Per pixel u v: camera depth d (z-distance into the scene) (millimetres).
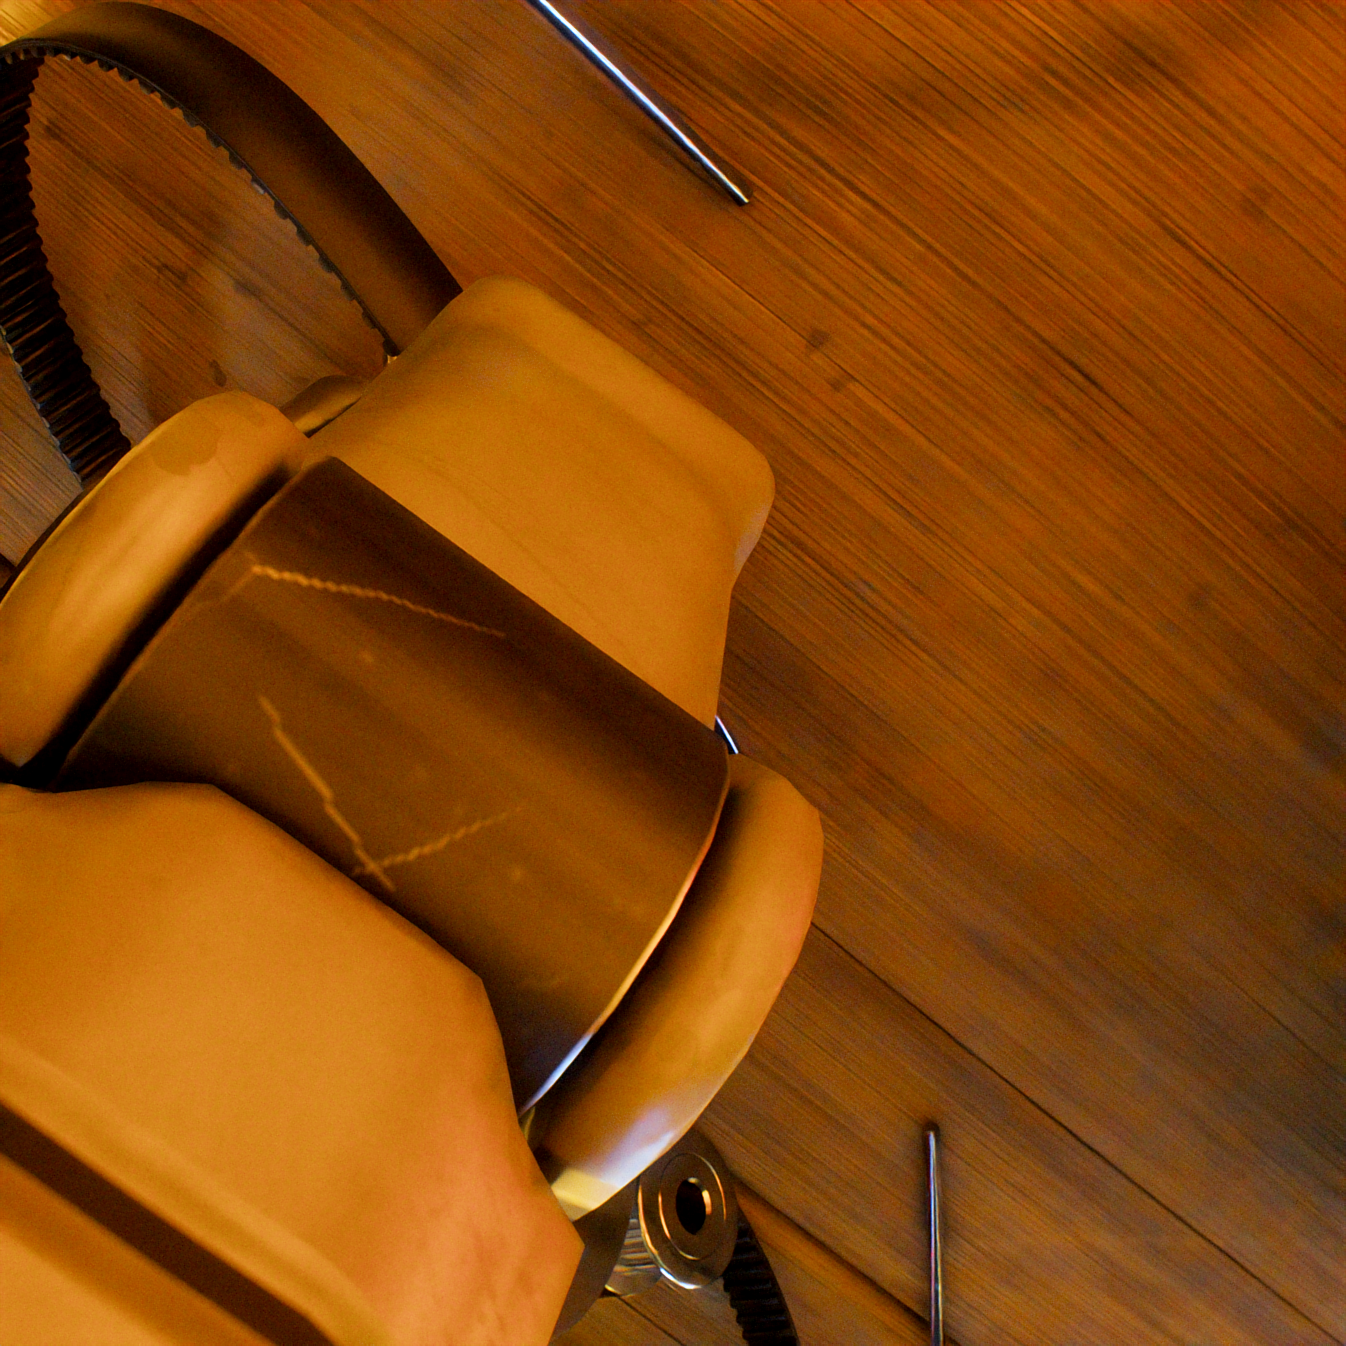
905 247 93
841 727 109
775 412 102
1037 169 87
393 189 110
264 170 80
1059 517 95
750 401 103
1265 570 89
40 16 119
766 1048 126
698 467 57
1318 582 88
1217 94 80
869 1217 128
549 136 102
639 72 97
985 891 109
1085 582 96
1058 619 98
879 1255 130
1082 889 105
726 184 95
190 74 82
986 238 90
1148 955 104
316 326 118
